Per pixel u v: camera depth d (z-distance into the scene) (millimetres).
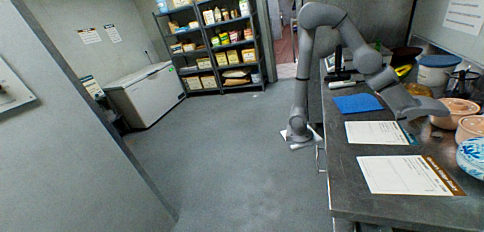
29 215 792
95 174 1029
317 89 1875
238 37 3208
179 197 1836
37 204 815
